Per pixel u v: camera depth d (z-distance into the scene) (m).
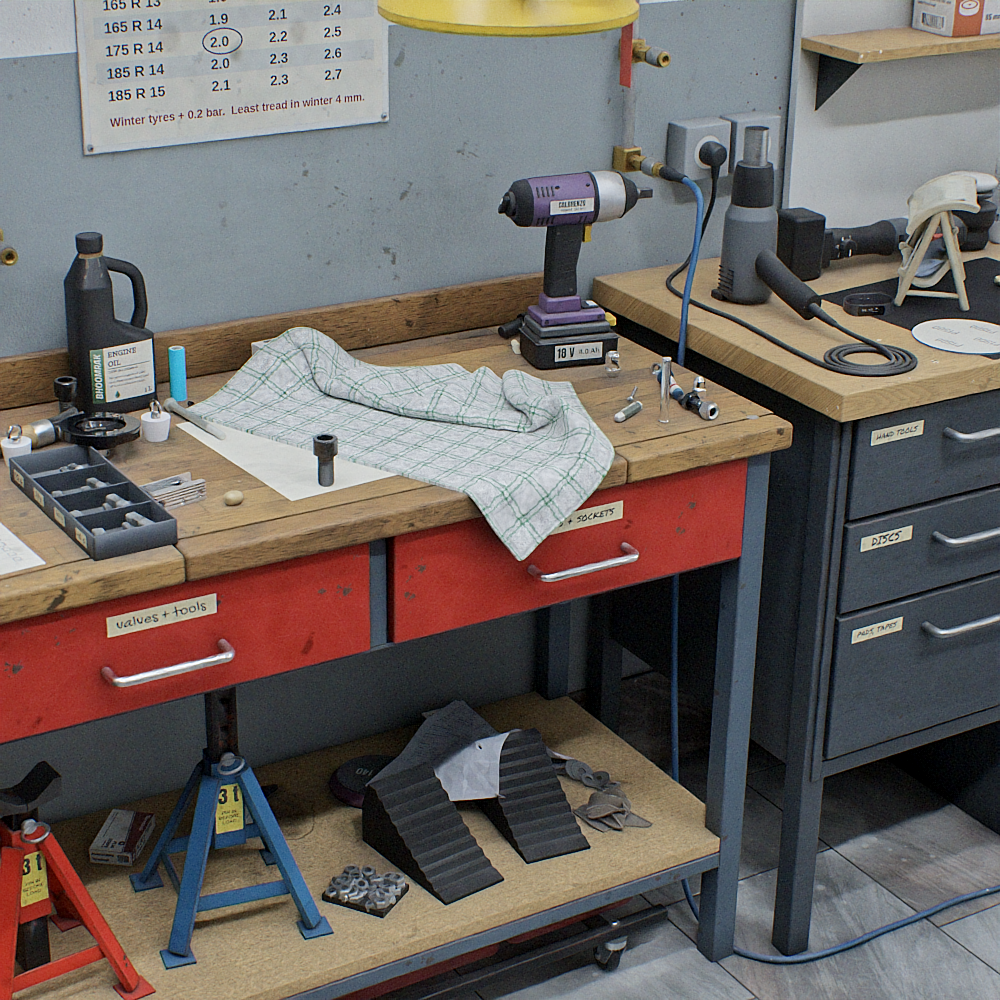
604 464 2.472
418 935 2.636
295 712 3.049
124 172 2.603
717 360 2.797
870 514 2.703
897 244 3.101
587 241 2.767
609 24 2.202
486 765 2.877
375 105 2.751
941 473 2.747
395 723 3.157
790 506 2.762
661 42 2.966
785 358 2.701
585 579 2.547
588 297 3.061
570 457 2.472
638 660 3.381
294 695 3.037
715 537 2.639
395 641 2.426
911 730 2.905
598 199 2.718
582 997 2.867
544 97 2.895
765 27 3.055
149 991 2.511
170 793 2.949
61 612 2.175
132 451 2.488
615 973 2.920
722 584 2.734
